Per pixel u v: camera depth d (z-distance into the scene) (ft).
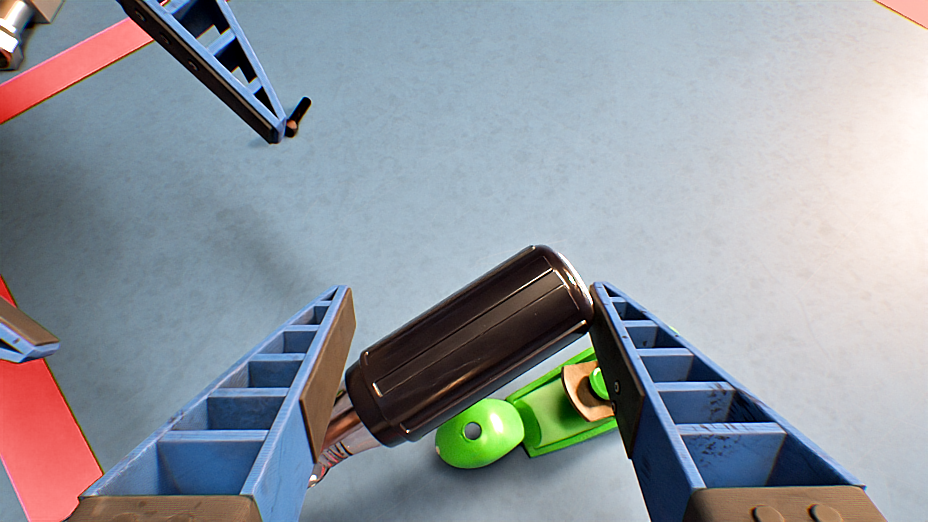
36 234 0.981
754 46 1.120
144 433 0.815
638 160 1.003
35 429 0.823
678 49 1.124
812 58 1.100
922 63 1.084
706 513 0.276
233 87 0.449
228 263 0.939
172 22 0.430
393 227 0.959
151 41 1.194
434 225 0.958
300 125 1.071
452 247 0.937
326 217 0.973
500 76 1.109
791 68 1.090
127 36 1.204
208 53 0.441
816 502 0.279
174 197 1.006
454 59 1.135
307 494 0.769
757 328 0.852
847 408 0.793
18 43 1.166
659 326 0.441
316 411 0.396
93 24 1.228
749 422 0.357
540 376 0.831
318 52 1.159
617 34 1.150
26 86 1.147
